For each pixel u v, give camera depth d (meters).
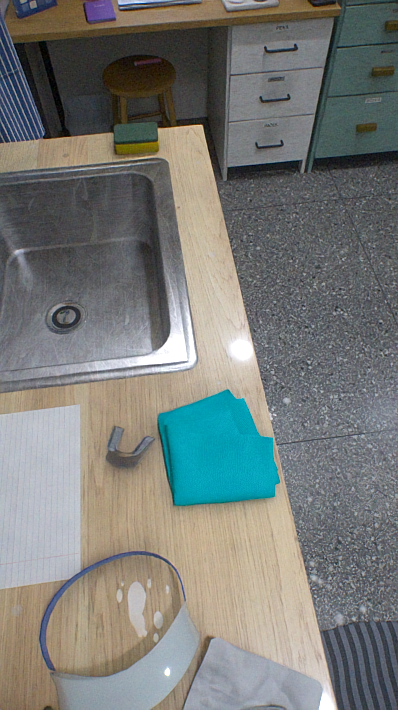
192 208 0.928
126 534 0.600
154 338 0.970
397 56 1.954
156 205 0.932
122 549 0.590
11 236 1.078
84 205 1.042
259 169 2.405
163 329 0.976
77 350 0.958
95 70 2.412
